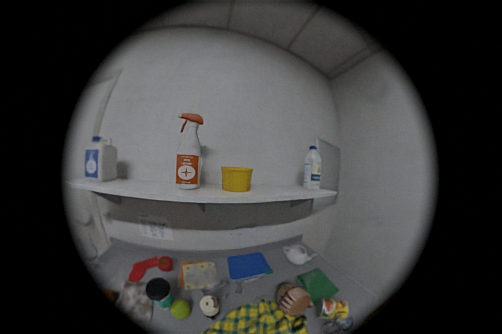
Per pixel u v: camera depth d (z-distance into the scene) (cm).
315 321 11.8
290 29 32.6
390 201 36.9
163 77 32.5
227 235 51.0
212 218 48.1
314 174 45.1
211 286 26.9
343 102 70.4
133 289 12.2
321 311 13.4
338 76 65.0
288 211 62.4
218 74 42.5
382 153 44.0
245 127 50.2
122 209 31.3
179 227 42.8
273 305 20.7
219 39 37.6
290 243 62.7
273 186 53.4
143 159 35.3
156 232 38.3
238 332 11.1
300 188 50.5
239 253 51.0
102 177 17.1
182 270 32.4
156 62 28.2
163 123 37.2
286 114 57.5
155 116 35.2
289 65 57.0
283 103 56.4
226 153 48.3
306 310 17.1
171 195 21.5
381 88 30.6
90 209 20.8
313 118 65.6
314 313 15.0
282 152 57.9
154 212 38.3
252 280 33.0
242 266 35.7
